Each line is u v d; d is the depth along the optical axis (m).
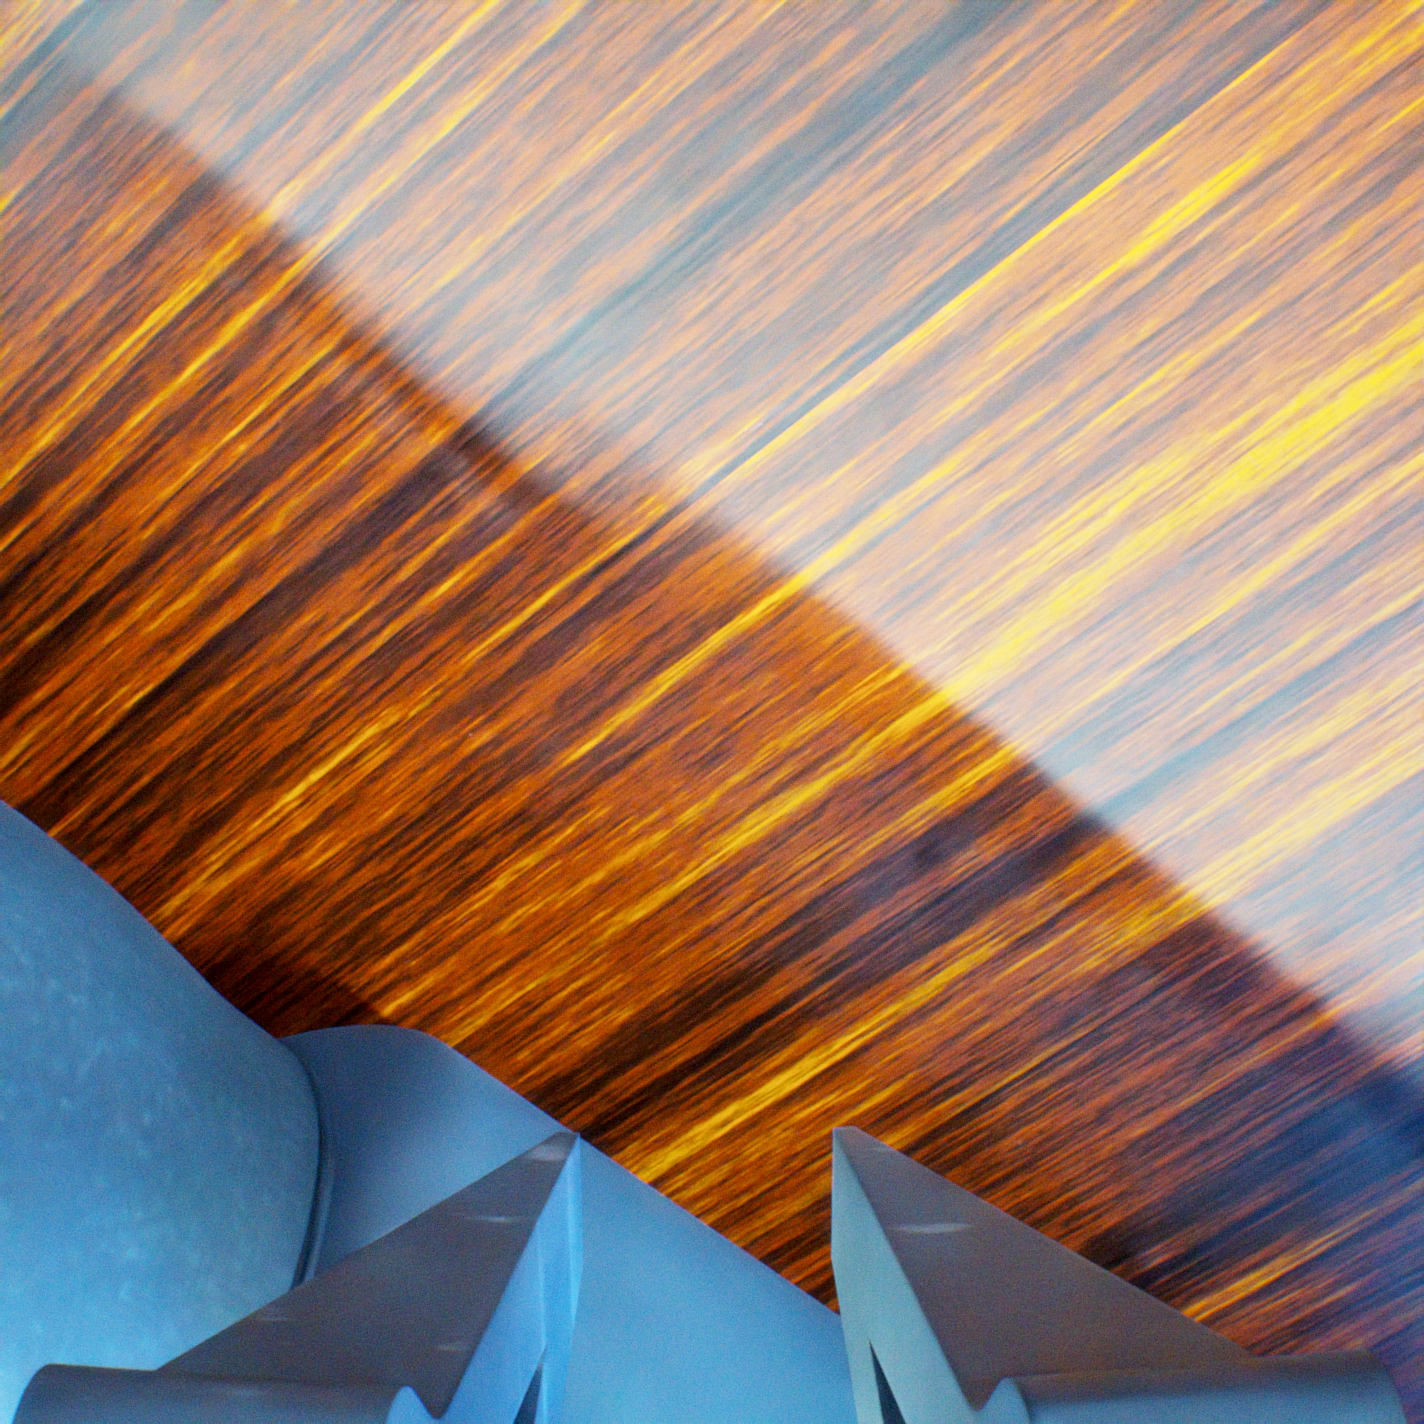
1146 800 0.328
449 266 0.296
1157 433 0.300
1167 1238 0.367
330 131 0.288
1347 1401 0.171
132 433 0.310
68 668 0.329
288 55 0.283
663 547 0.313
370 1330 0.201
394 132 0.287
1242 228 0.286
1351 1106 0.352
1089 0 0.273
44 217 0.296
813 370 0.299
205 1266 0.300
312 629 0.323
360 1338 0.199
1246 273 0.289
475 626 0.321
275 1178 0.310
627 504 0.311
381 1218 0.308
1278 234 0.286
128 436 0.311
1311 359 0.294
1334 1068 0.349
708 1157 0.365
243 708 0.331
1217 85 0.277
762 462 0.306
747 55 0.280
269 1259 0.305
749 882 0.339
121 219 0.295
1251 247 0.287
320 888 0.345
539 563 0.316
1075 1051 0.350
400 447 0.309
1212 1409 0.171
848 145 0.284
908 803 0.331
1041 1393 0.172
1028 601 0.313
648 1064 0.357
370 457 0.310
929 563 0.312
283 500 0.314
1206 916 0.337
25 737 0.336
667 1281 0.326
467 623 0.321
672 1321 0.323
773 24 0.278
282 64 0.284
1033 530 0.308
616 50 0.281
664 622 0.319
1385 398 0.295
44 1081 0.292
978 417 0.301
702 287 0.295
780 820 0.333
